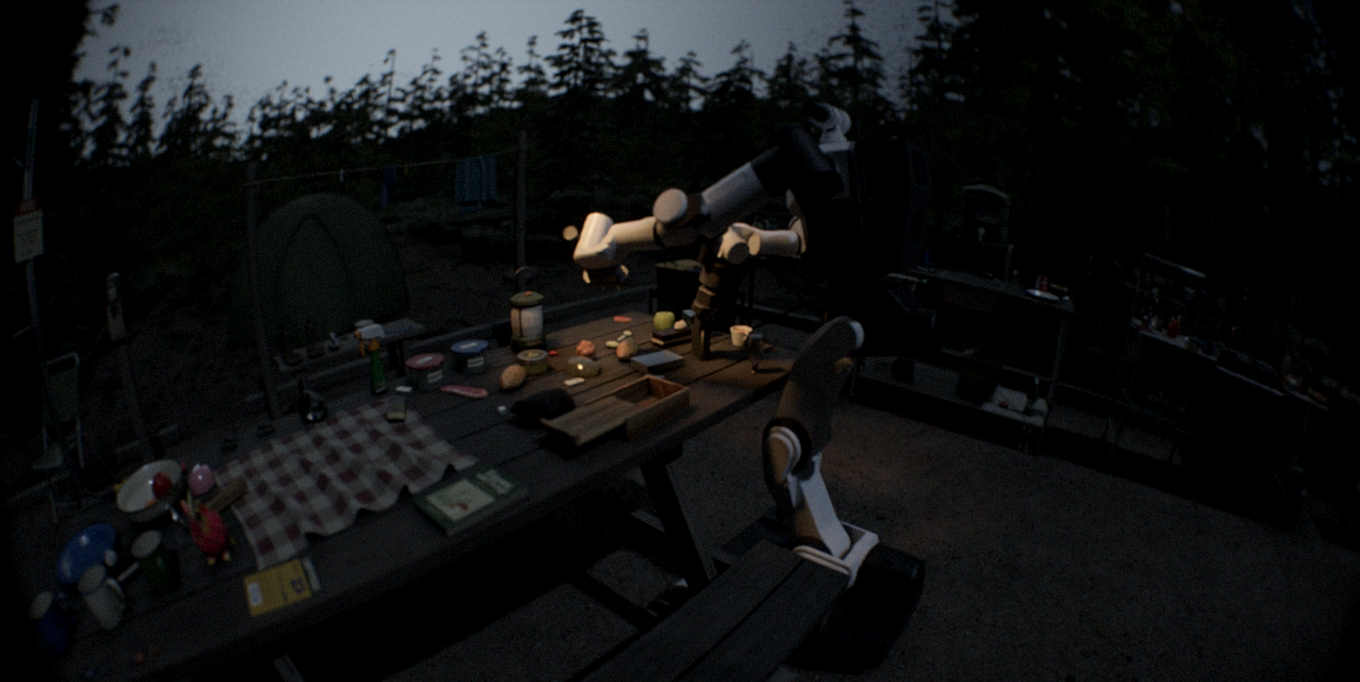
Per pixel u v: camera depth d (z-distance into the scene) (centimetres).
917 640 141.0
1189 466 184.2
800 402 134.6
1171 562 143.2
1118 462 235.7
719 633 97.7
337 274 418.5
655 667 88.4
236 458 83.4
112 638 23.9
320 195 450.8
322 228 426.2
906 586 125.0
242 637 41.9
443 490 83.6
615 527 148.8
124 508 46.8
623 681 84.4
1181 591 123.9
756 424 289.3
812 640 129.2
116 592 29.7
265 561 57.5
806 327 459.7
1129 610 127.1
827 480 236.4
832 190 97.3
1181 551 147.4
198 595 43.9
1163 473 215.7
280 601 51.1
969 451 259.8
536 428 111.7
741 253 135.8
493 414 116.8
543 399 113.5
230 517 64.3
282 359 229.1
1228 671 71.3
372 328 117.3
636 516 141.9
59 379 93.8
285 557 60.1
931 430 284.3
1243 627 84.8
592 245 122.0
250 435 93.6
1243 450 152.7
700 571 125.4
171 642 32.5
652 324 188.4
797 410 135.7
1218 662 78.6
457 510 78.8
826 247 113.4
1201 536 151.5
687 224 105.0
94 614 22.6
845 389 338.3
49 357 144.0
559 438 108.6
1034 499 211.2
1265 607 84.9
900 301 110.7
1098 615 130.9
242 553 57.2
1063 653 119.7
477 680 121.5
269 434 95.7
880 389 340.8
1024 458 249.0
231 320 349.9
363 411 112.7
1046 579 157.5
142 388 246.1
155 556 39.2
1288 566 95.5
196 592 44.6
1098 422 290.1
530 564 175.1
